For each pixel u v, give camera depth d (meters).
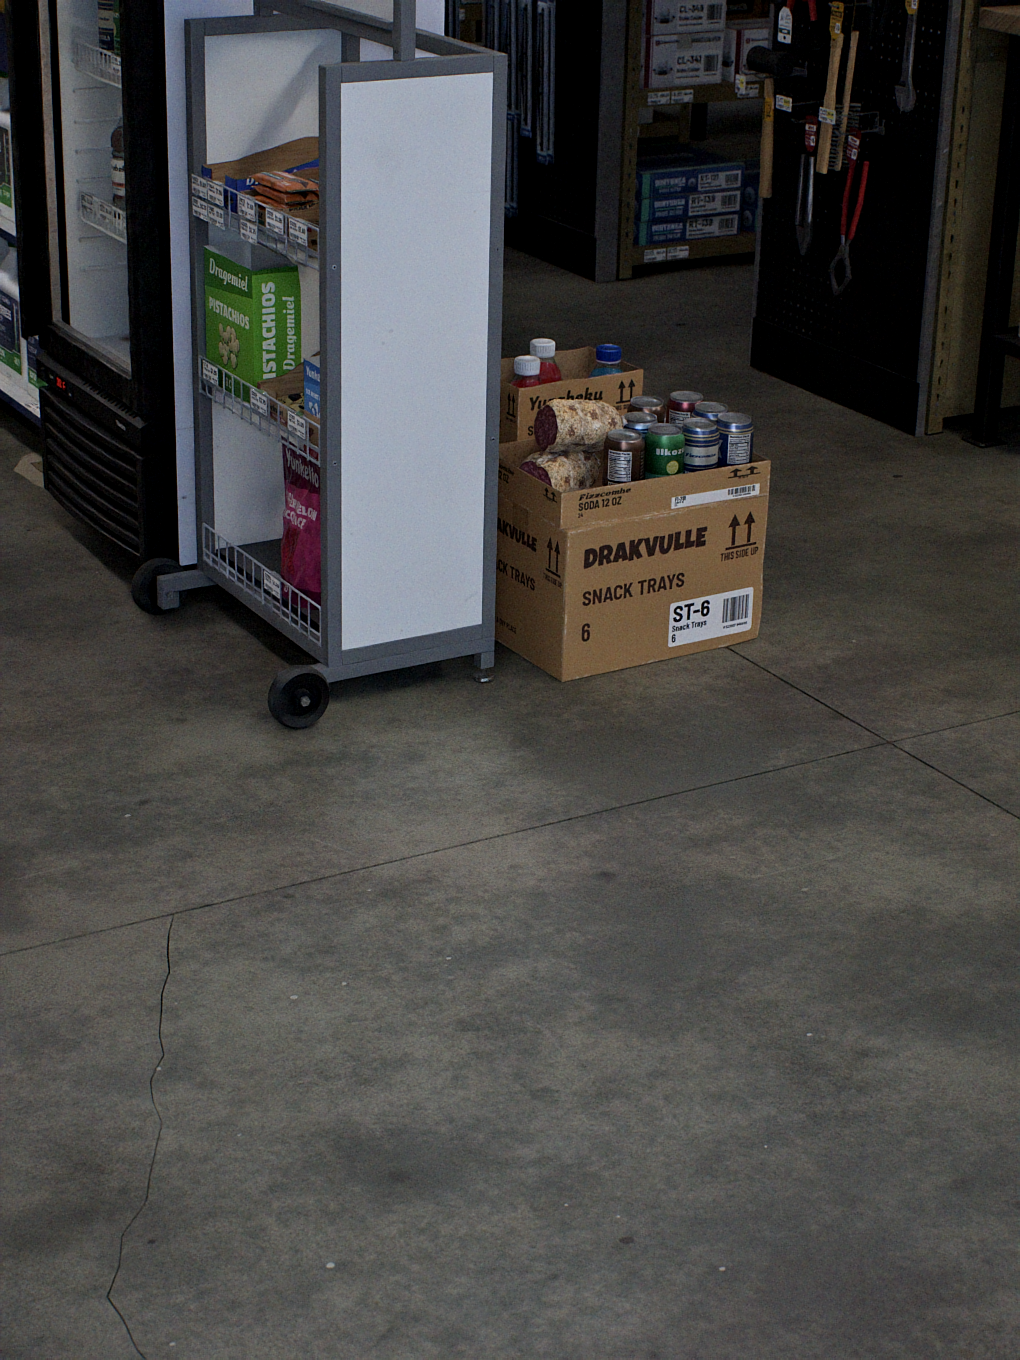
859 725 3.989
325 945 3.286
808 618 4.406
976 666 4.221
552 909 3.392
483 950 3.284
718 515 4.166
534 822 3.635
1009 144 5.118
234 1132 2.877
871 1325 2.576
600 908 3.398
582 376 4.539
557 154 6.639
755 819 3.662
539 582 4.117
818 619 4.402
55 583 4.476
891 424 5.466
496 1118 2.917
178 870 3.471
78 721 3.925
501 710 4.004
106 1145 2.845
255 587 4.134
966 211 5.256
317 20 3.845
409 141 3.696
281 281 3.990
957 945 3.326
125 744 3.850
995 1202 2.783
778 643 4.294
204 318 4.152
